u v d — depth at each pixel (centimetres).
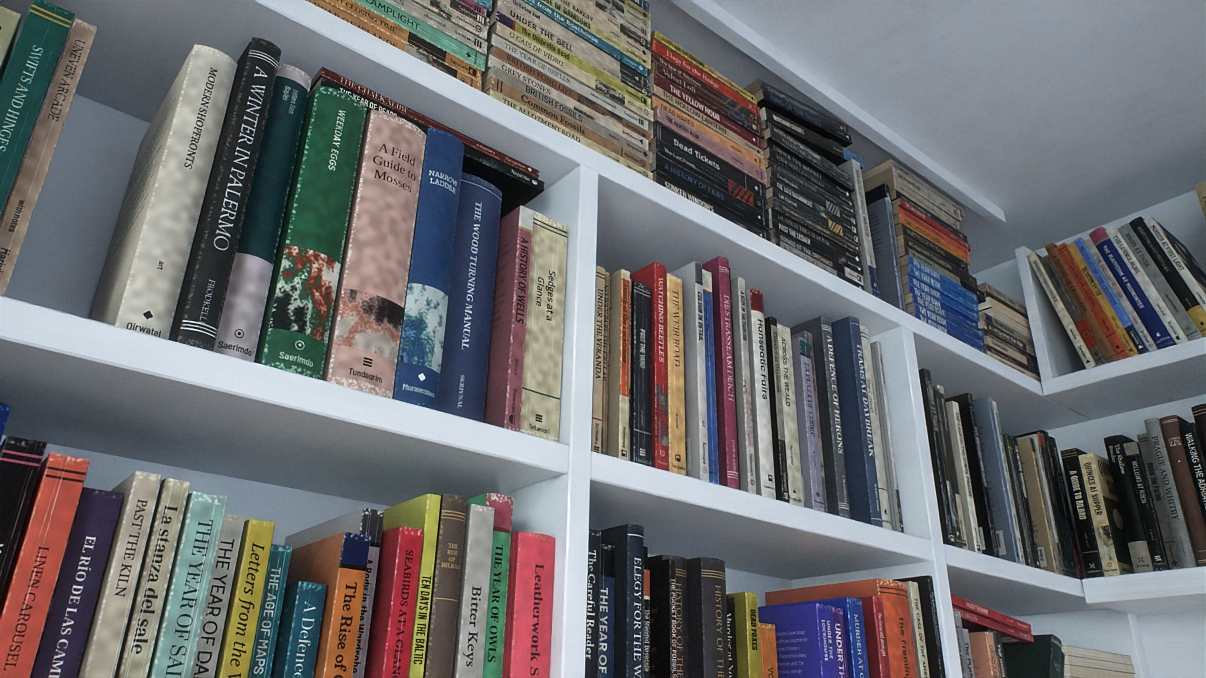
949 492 112.8
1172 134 134.3
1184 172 143.1
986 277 173.6
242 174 62.2
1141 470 125.8
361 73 74.3
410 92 76.3
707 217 96.1
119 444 67.5
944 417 118.7
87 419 62.1
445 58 79.5
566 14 92.3
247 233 62.8
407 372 66.0
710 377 89.1
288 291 62.2
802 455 96.0
